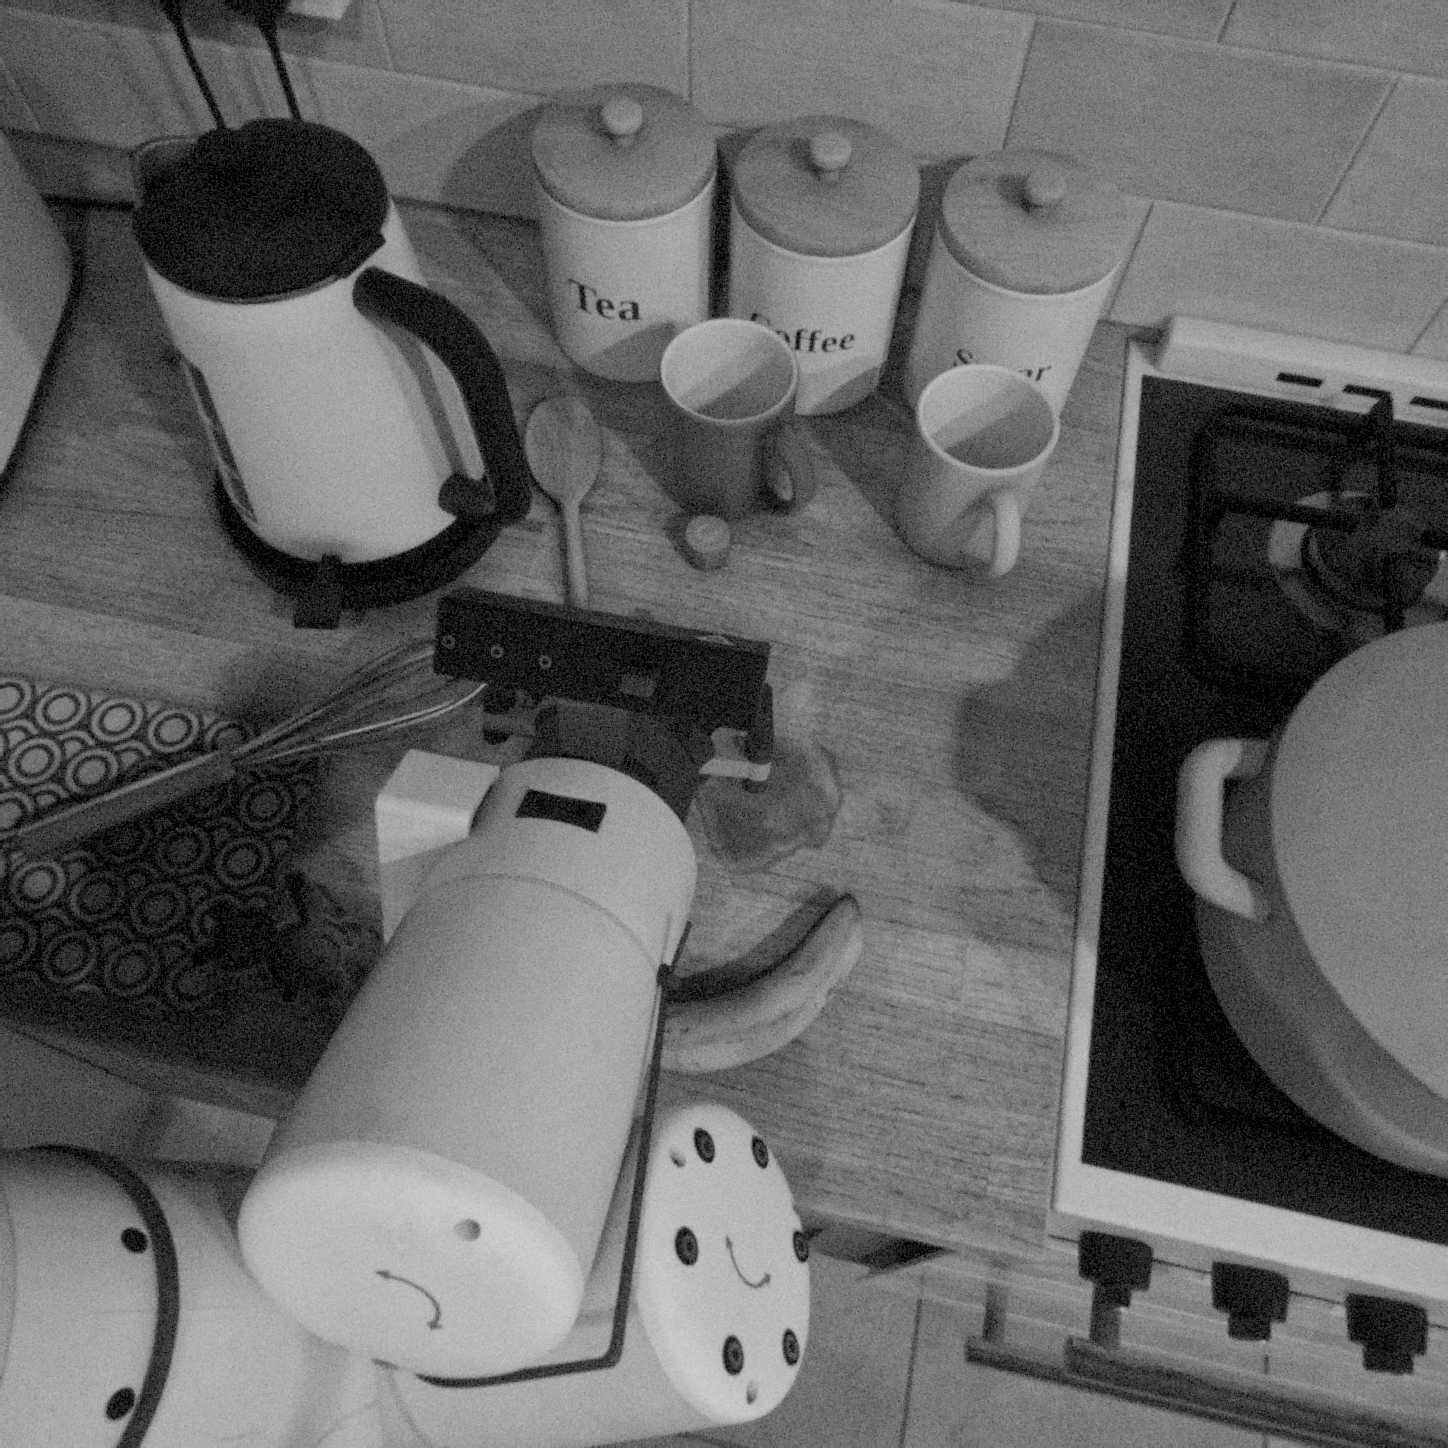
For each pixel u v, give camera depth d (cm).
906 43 68.7
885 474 76.7
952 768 67.3
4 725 66.8
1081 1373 66.6
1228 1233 57.5
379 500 65.2
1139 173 72.7
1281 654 72.3
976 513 68.1
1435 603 74.0
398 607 71.2
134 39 79.7
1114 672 71.6
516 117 78.7
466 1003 34.3
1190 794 52.3
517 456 61.1
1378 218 71.9
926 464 66.9
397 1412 39.7
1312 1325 72.4
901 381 80.3
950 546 71.3
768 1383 37.6
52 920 61.8
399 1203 29.8
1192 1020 60.5
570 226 69.2
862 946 62.5
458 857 40.9
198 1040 59.4
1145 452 79.2
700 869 64.2
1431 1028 45.7
